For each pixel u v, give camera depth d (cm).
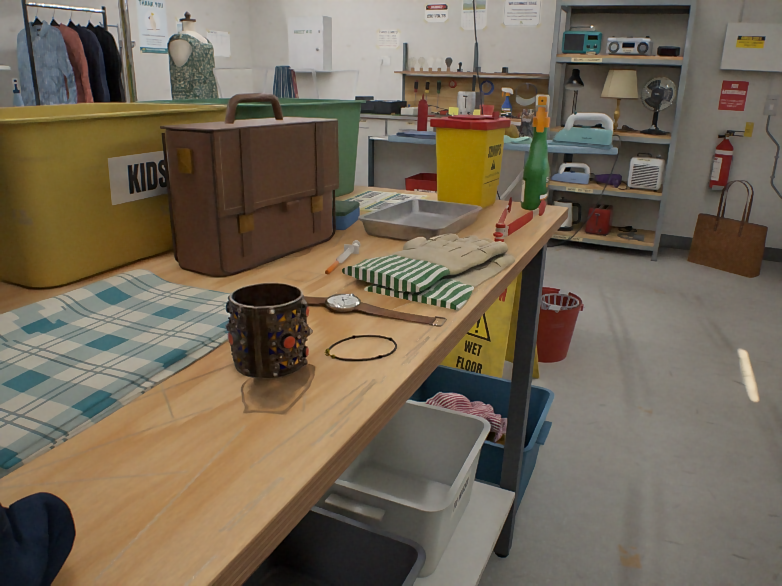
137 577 29.0
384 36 488.6
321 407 45.2
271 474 37.3
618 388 234.3
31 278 67.5
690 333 288.6
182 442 40.3
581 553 150.0
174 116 79.6
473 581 114.0
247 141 71.3
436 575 115.3
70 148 66.2
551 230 106.2
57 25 336.4
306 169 82.7
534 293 122.9
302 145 80.9
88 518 32.9
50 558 28.0
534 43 441.6
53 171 64.8
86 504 34.0
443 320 62.3
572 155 429.0
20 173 62.3
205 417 43.4
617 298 334.7
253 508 34.3
